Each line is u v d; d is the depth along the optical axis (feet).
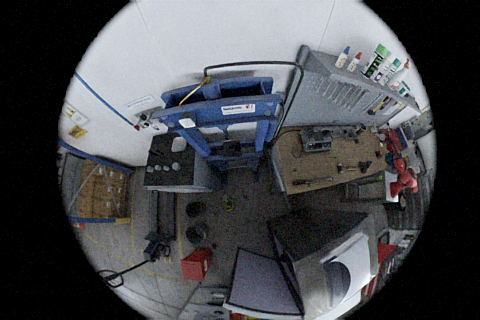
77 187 2.646
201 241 4.148
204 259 3.654
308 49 1.301
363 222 1.740
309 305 1.089
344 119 3.327
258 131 2.314
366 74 1.113
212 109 1.481
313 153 3.331
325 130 3.160
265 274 2.933
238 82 1.476
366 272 1.066
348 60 1.385
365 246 1.380
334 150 3.408
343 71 1.138
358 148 3.423
